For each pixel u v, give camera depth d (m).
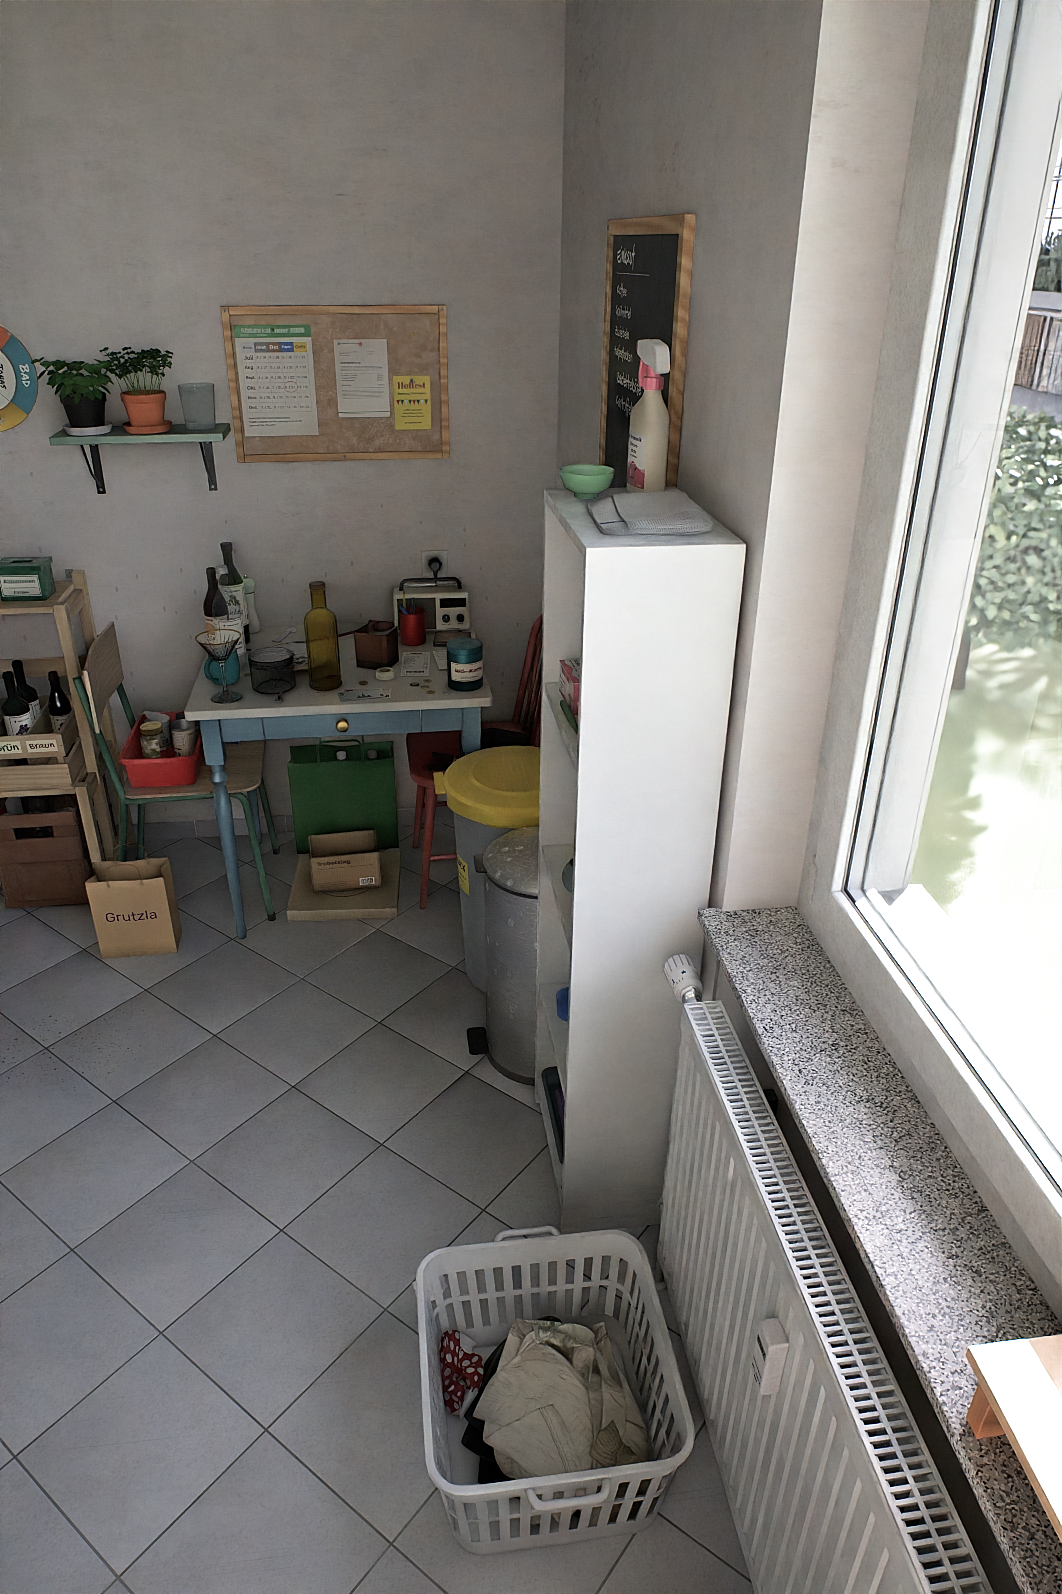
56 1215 2.194
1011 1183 1.141
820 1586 1.173
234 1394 1.854
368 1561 1.615
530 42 2.652
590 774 1.662
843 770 1.522
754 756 1.641
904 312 1.265
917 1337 1.080
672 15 1.748
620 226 2.119
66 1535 1.639
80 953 3.004
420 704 2.754
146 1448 1.765
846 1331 1.151
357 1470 1.739
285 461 3.044
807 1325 1.175
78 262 2.748
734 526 1.602
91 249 2.739
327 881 3.198
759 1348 1.275
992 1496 0.938
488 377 3.025
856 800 1.519
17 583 2.910
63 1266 2.083
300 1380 1.880
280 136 2.677
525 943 2.356
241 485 3.074
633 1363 1.857
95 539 3.089
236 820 3.578
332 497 3.126
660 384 1.704
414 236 2.828
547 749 2.058
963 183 1.150
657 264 1.897
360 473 3.104
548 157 2.781
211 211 2.736
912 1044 1.356
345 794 3.408
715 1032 1.592
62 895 3.195
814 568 1.507
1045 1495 0.858
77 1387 1.859
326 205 2.765
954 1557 0.967
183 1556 1.616
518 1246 1.854
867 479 1.433
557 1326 1.811
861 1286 1.301
